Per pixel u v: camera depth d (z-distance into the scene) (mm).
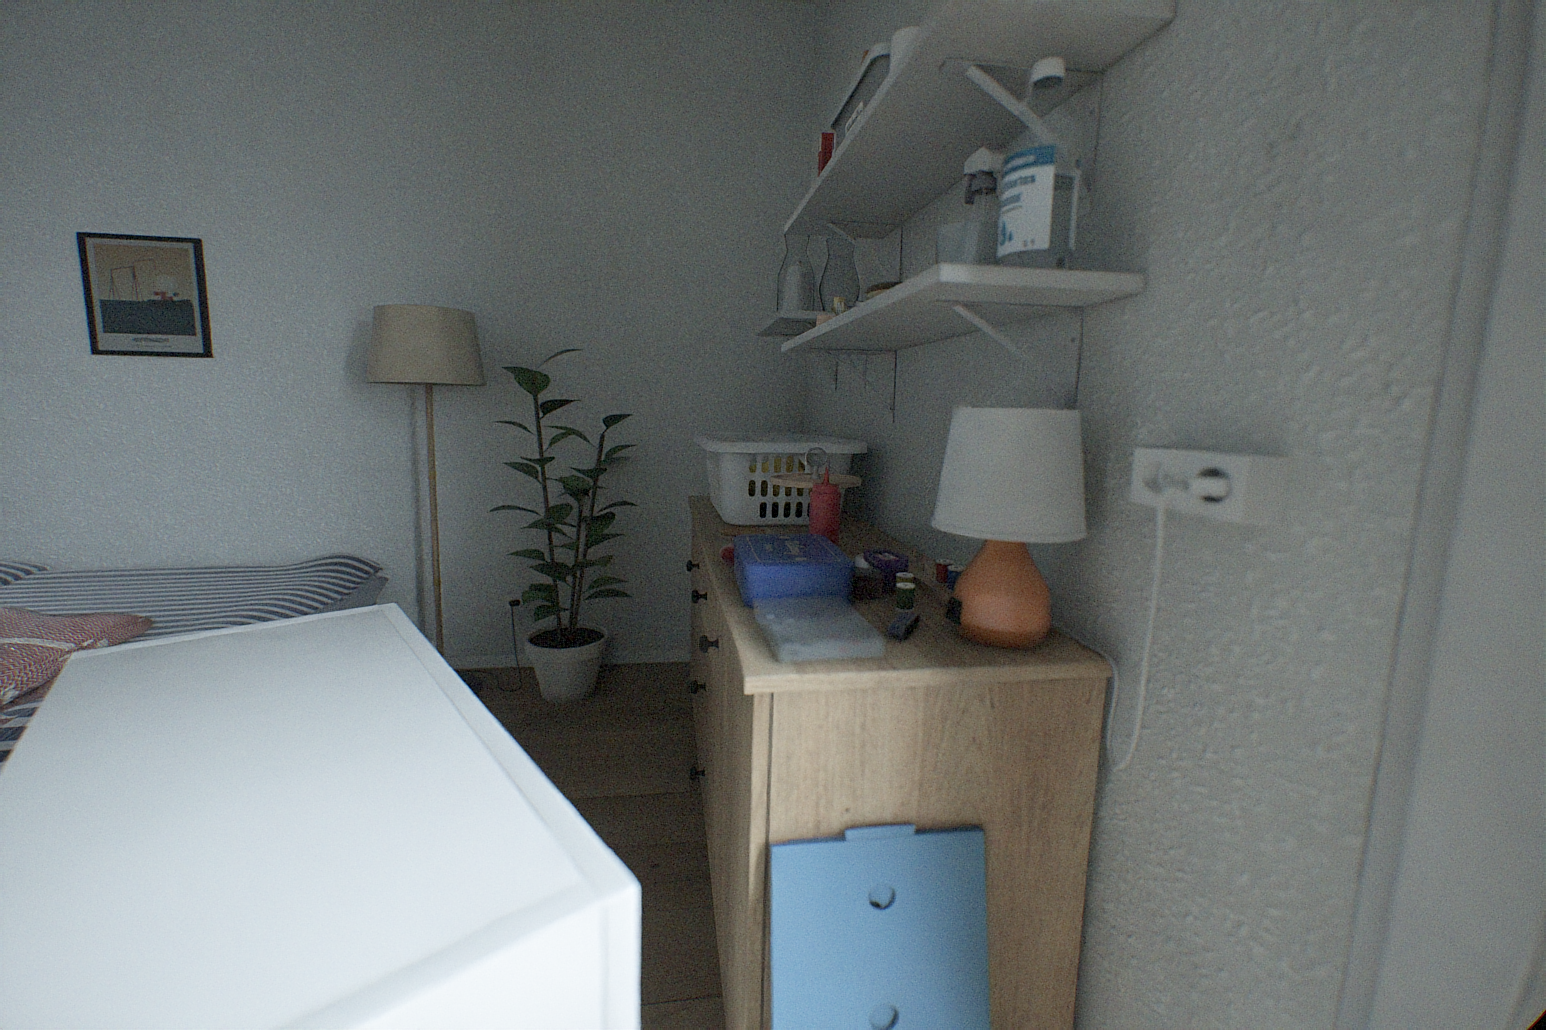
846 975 697
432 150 2130
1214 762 618
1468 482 409
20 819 476
